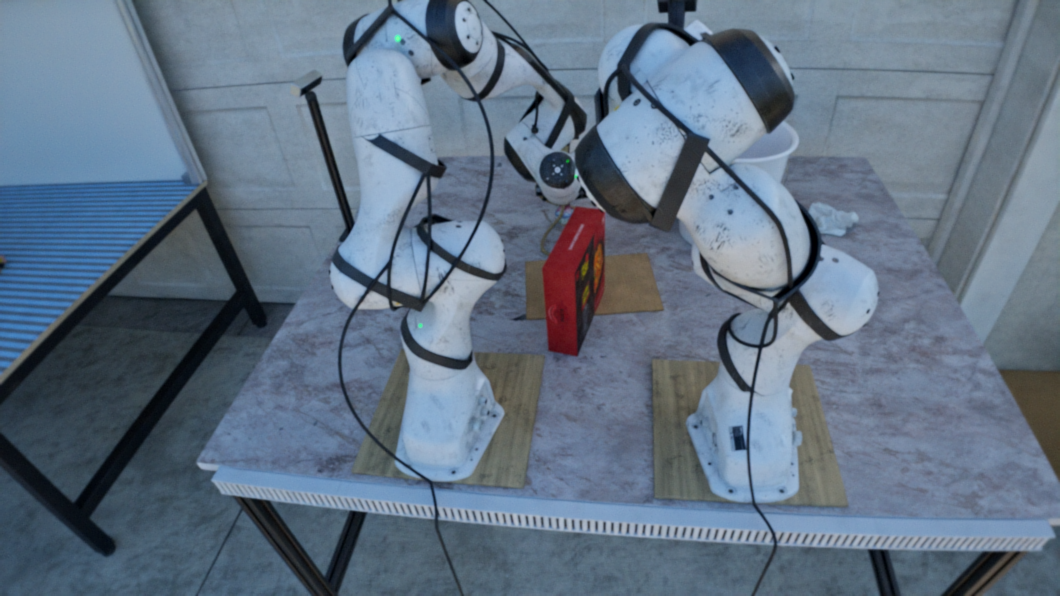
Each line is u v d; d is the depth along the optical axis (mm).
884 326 1154
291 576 1738
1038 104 1458
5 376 1450
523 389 1102
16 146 2261
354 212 2354
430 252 812
